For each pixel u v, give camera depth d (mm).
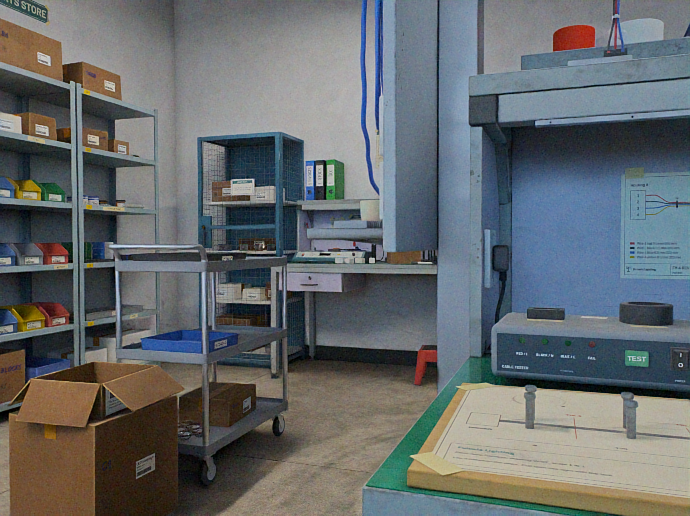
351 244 4772
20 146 3556
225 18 5159
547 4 4300
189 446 2354
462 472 409
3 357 3266
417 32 998
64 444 1891
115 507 1919
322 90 4881
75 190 3686
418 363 4054
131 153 4806
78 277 3726
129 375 2026
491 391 627
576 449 453
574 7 4241
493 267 917
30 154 3907
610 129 1047
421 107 1030
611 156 1048
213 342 2492
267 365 4608
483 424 515
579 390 683
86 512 1859
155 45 5084
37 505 1943
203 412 2334
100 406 1903
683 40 1083
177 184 5359
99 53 4478
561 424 515
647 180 1029
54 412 1893
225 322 4791
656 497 371
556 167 1078
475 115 864
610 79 808
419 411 3425
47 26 4034
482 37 1185
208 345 2340
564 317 747
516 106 849
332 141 4863
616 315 1051
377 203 1243
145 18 4964
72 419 1865
